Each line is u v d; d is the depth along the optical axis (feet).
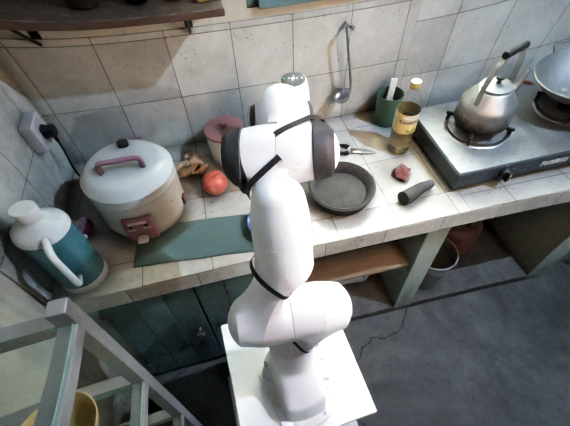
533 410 5.199
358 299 5.982
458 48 4.675
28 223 2.826
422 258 4.808
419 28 4.331
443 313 5.986
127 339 4.337
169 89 4.124
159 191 3.436
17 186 3.308
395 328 5.849
